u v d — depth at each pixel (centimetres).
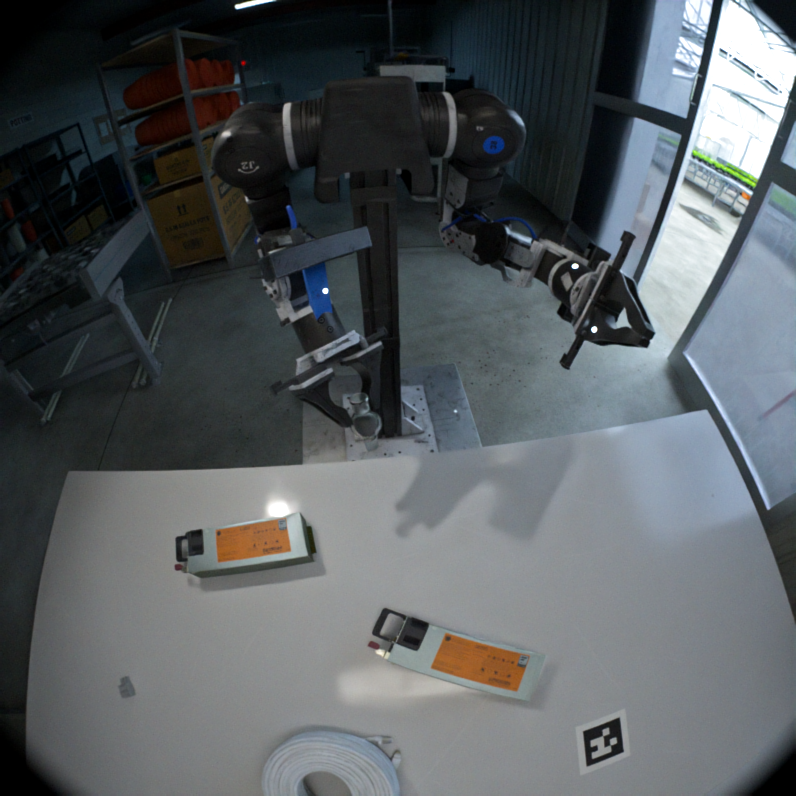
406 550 49.0
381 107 30.4
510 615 42.2
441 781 26.8
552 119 249.0
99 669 31.2
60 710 23.9
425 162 36.8
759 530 43.7
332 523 51.6
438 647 36.7
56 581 38.9
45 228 267.0
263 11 427.1
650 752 24.5
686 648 34.0
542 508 52.4
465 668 34.8
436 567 47.3
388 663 38.5
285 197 43.3
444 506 53.3
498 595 44.2
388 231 47.9
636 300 30.0
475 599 44.1
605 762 25.3
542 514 51.7
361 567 47.4
